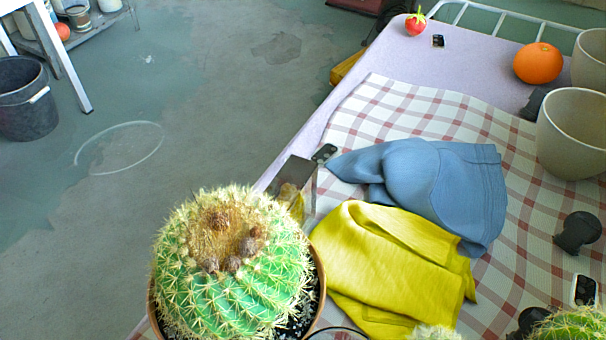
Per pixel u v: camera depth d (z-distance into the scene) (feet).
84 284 4.447
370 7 7.986
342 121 1.815
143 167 5.533
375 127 1.793
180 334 0.924
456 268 1.316
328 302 1.281
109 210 5.075
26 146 5.752
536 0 2.809
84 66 6.966
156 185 5.338
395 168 1.480
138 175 5.442
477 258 1.387
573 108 1.647
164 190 5.287
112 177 5.414
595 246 1.422
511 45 2.227
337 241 1.381
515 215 1.502
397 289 1.273
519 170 1.644
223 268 0.794
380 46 2.202
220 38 7.569
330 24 7.932
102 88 6.594
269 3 8.425
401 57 2.139
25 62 5.769
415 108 1.877
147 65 7.005
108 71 6.884
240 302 0.792
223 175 5.461
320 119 1.825
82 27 6.780
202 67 6.990
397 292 1.266
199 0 8.469
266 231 0.846
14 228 4.888
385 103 1.897
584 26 2.763
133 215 5.033
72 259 4.638
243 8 8.281
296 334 0.937
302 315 0.962
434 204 1.505
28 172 5.448
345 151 1.698
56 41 5.346
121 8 7.318
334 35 7.682
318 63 7.107
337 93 1.943
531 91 1.973
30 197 5.185
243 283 0.798
